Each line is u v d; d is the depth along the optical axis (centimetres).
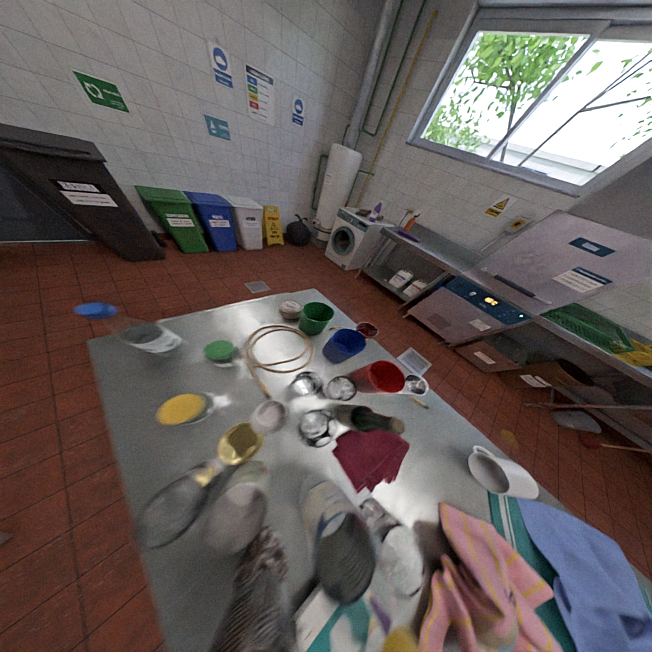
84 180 105.3
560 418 161.1
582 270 98.2
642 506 129.7
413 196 187.8
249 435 33.9
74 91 103.6
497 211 148.7
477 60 261.9
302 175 212.4
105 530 66.1
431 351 185.6
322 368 48.2
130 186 147.7
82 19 89.6
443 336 182.7
